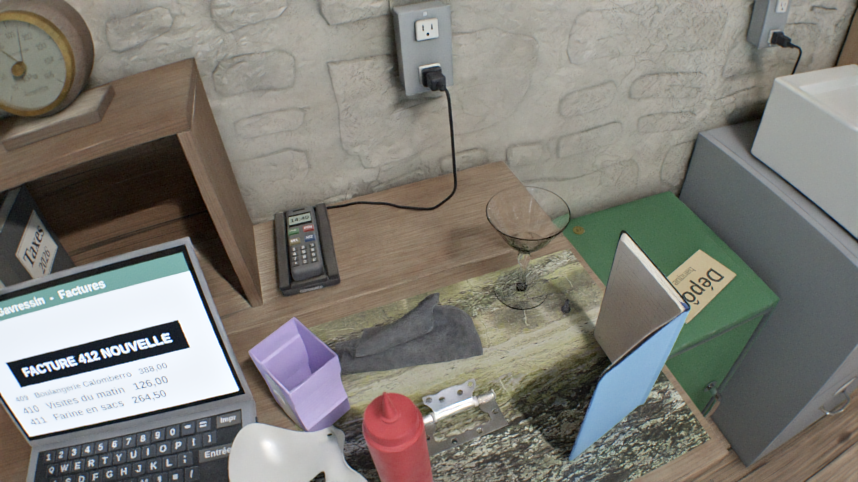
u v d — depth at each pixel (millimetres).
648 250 1070
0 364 499
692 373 1014
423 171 955
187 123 525
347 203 895
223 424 582
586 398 601
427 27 705
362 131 848
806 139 876
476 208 873
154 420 584
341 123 826
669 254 1057
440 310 673
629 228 1124
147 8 603
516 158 996
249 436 543
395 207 888
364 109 822
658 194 1207
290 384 624
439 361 642
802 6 980
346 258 803
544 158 1035
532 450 558
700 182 1162
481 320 698
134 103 562
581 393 606
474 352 651
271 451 548
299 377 631
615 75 950
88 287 497
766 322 1055
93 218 744
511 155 987
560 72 907
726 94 1091
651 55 946
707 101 1080
